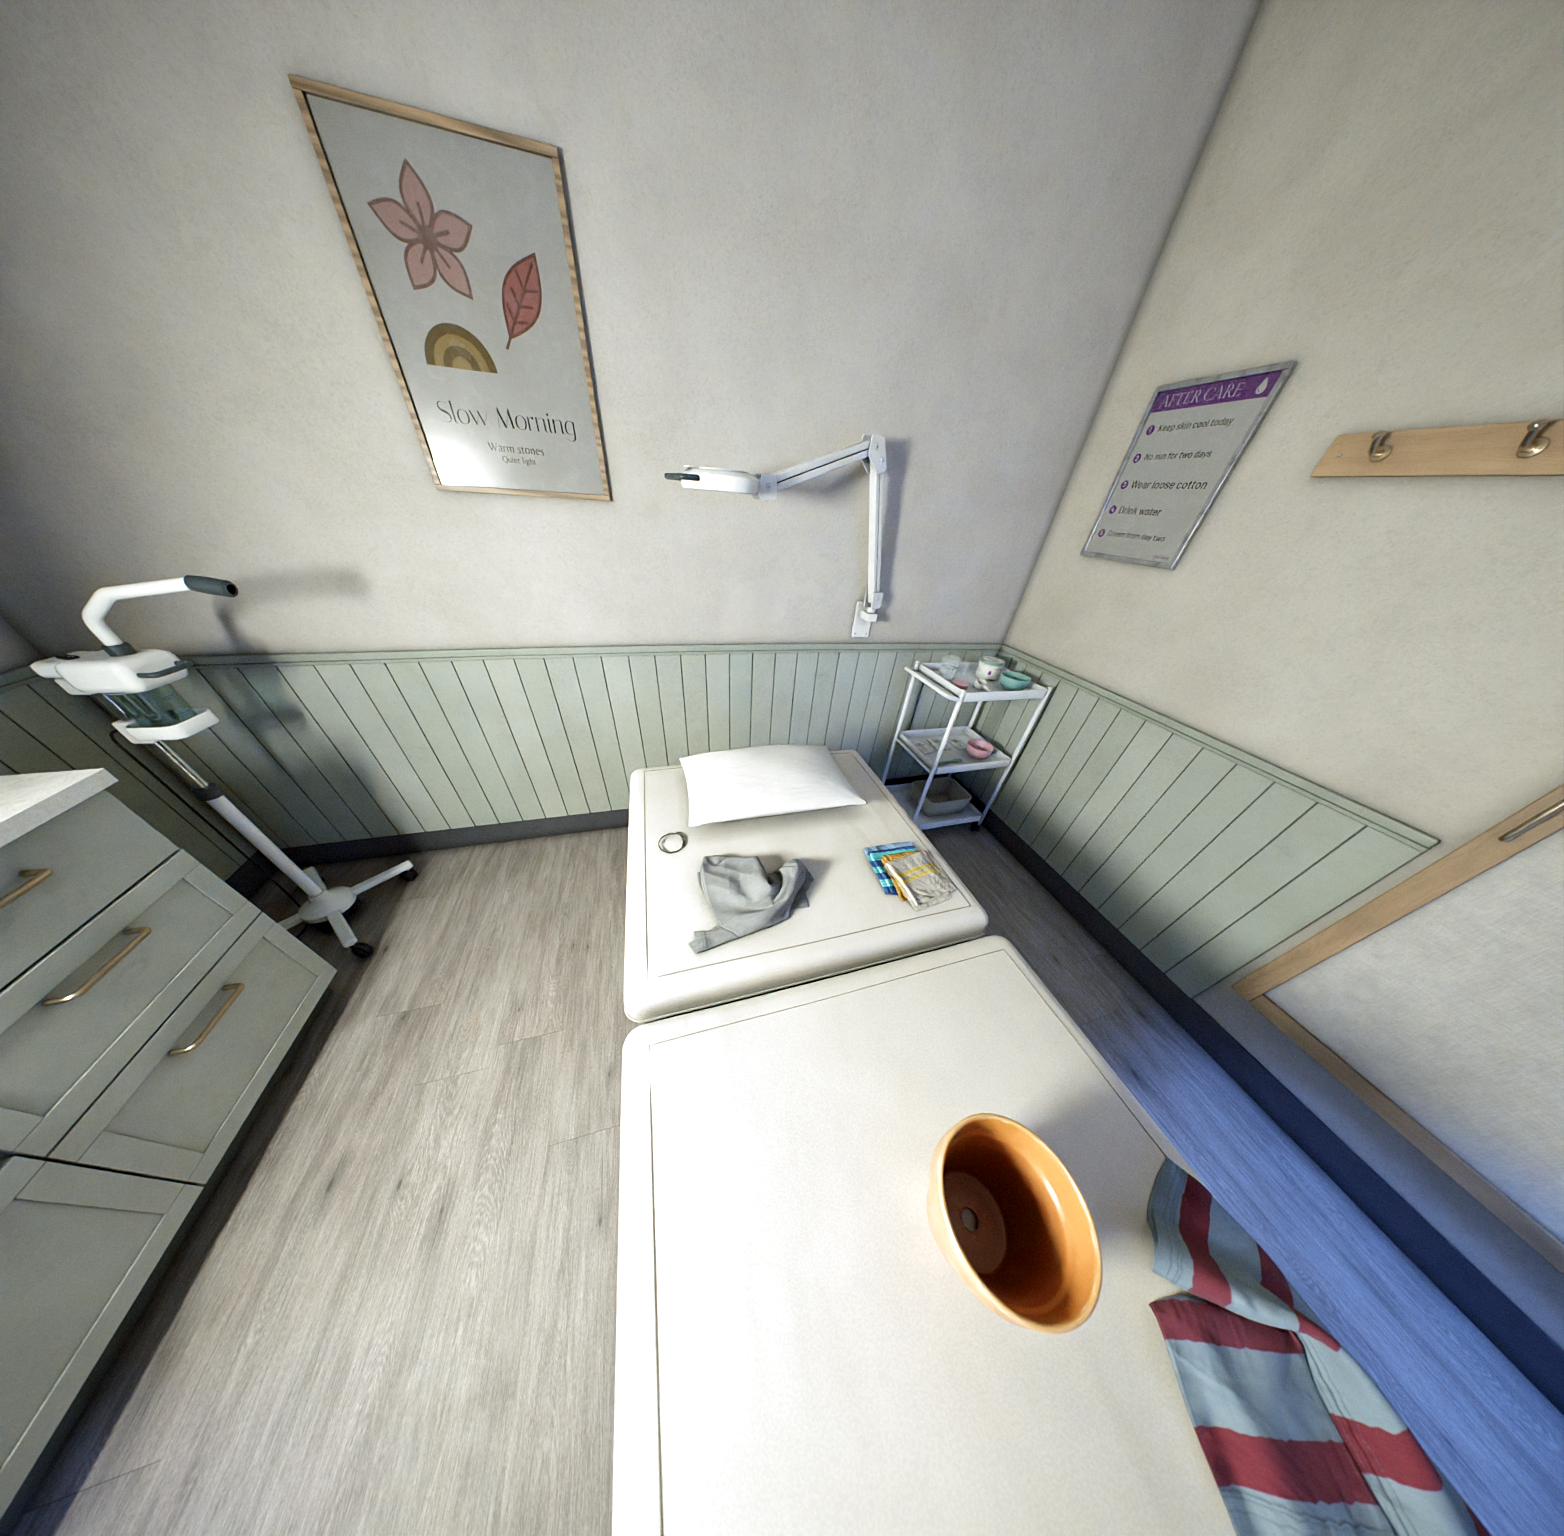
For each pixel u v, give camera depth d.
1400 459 0.786
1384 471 0.806
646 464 1.109
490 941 1.375
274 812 1.396
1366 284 0.802
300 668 1.162
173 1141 0.739
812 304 0.998
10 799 0.617
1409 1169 0.883
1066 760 1.609
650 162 0.800
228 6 0.596
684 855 0.825
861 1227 0.410
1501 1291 0.781
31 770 0.947
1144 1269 0.397
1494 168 0.660
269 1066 0.926
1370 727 0.877
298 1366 0.680
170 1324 0.700
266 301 0.774
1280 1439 0.311
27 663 0.962
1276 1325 0.349
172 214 0.688
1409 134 0.730
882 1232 0.408
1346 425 0.854
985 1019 0.598
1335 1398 0.332
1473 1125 0.778
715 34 0.728
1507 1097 0.740
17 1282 0.548
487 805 1.623
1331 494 0.888
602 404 1.008
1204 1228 0.423
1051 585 1.586
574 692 1.442
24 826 0.600
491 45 0.676
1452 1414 0.720
